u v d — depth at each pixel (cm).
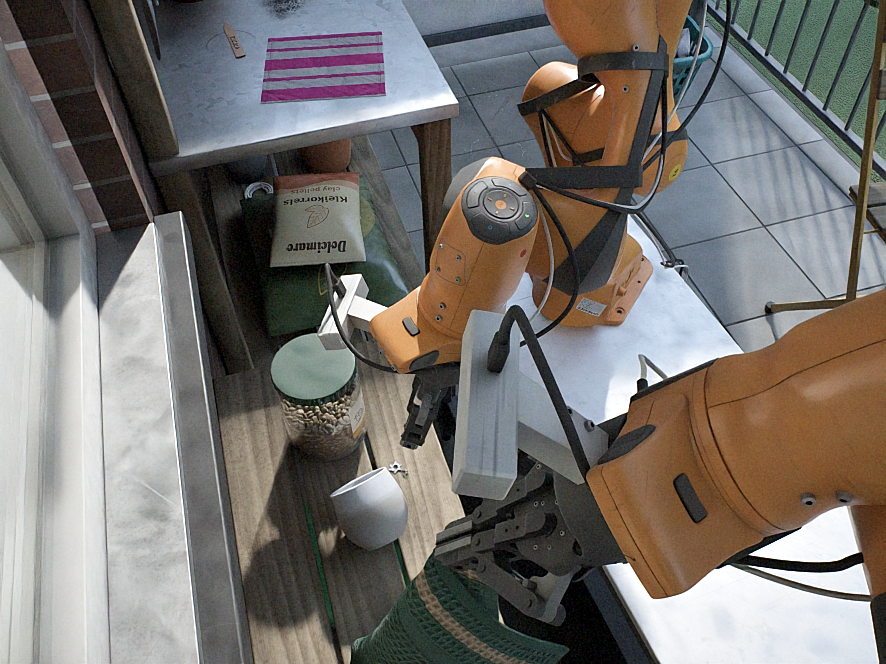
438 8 270.2
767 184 239.0
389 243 185.8
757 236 224.6
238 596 74.2
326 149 195.0
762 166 244.5
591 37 73.5
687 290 132.9
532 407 37.5
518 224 68.5
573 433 35.0
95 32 98.5
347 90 123.5
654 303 131.2
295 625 92.0
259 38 134.3
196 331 93.9
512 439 35.3
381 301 167.7
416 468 105.1
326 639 90.9
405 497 102.4
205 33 135.8
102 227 102.9
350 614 92.7
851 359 32.2
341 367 98.1
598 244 75.6
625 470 34.2
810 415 33.0
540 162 248.3
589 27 73.0
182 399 87.5
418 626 60.4
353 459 106.2
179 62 130.0
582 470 35.8
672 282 134.2
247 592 94.7
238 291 176.9
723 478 35.7
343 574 95.9
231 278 179.6
